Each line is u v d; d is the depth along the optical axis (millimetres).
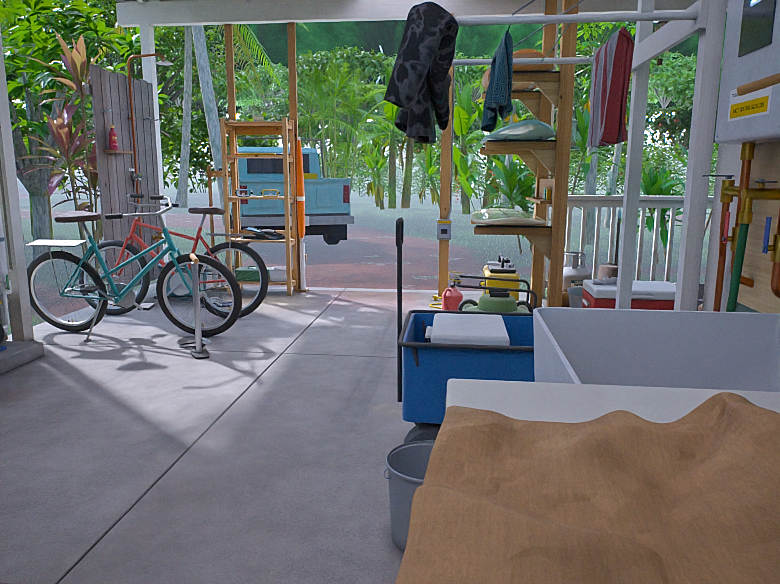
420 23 1717
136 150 5327
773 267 1328
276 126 5581
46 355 3703
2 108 3739
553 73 3880
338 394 3059
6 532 1869
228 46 5500
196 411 2832
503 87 1916
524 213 4654
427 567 294
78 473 2240
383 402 2953
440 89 1949
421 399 2107
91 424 2680
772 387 1137
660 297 3780
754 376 1142
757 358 1137
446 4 5150
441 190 5355
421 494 342
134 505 2042
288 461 2339
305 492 2111
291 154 5567
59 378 3285
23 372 3383
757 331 1131
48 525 1907
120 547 1795
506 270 4870
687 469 387
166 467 2288
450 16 1707
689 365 1153
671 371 1159
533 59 2395
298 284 5832
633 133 2393
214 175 5715
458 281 4158
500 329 2209
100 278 4085
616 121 1910
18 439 2526
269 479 2200
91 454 2392
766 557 297
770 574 289
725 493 337
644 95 2363
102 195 4830
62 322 4236
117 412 2817
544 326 1024
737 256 1326
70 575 1669
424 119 1945
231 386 3169
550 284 4101
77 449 2436
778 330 1125
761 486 327
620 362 1168
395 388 3148
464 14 5148
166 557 1749
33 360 3602
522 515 319
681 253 1840
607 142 1925
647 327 1154
